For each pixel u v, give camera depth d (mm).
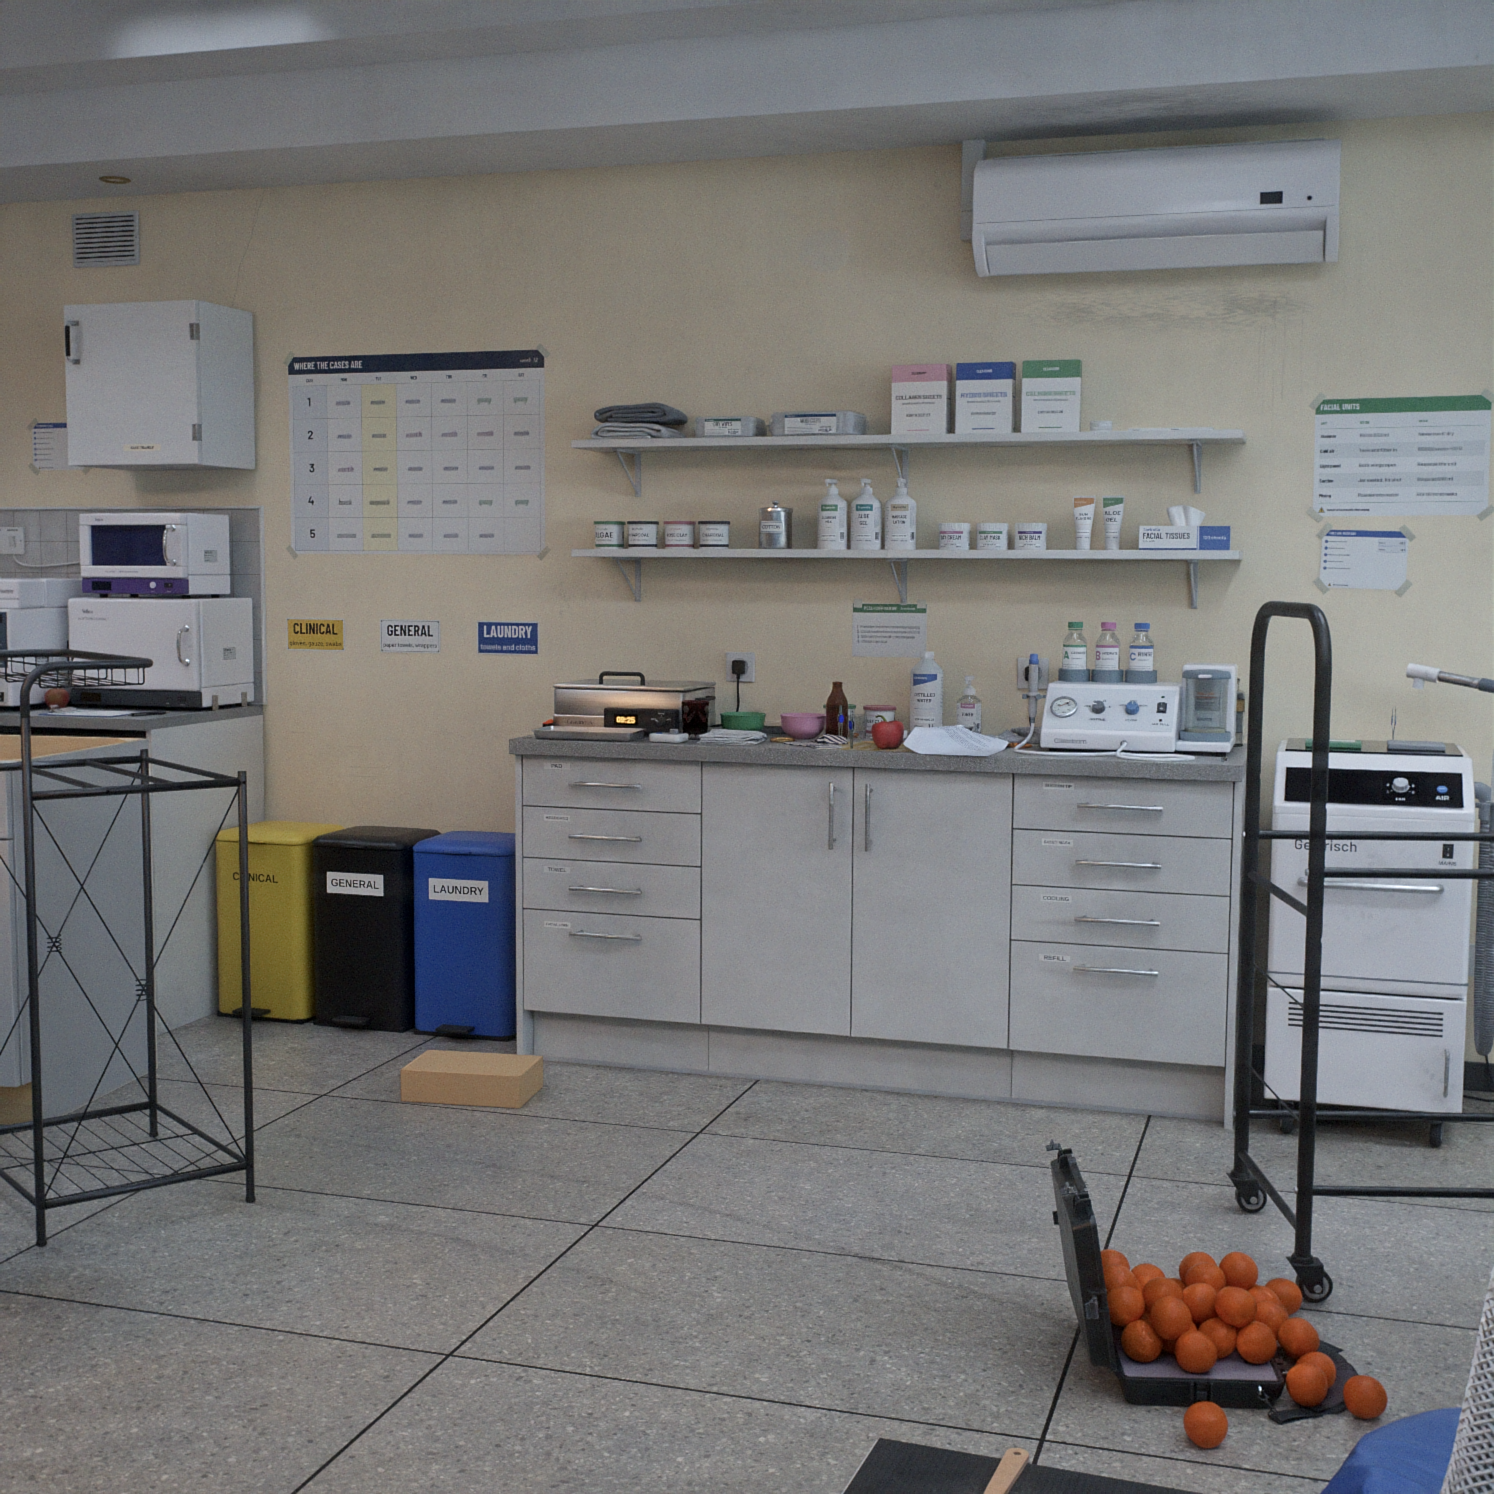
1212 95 4475
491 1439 2863
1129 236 4726
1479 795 4551
